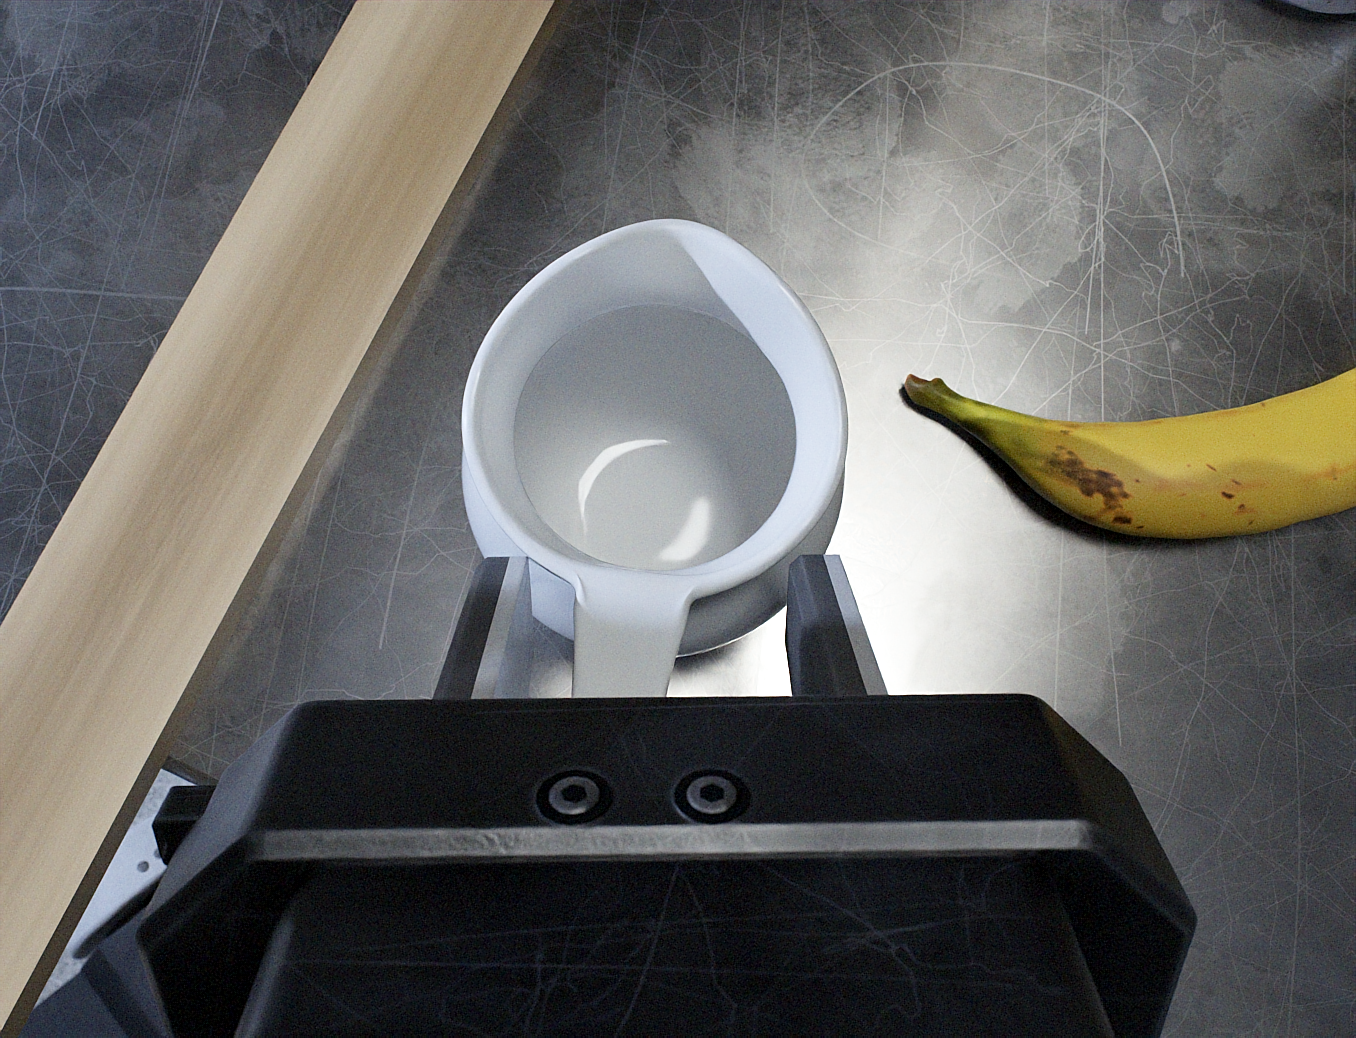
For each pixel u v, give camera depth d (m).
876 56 0.324
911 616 0.289
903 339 0.305
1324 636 0.293
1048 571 0.293
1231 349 0.309
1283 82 0.329
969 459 0.299
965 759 0.132
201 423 0.280
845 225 0.312
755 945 0.112
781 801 0.126
